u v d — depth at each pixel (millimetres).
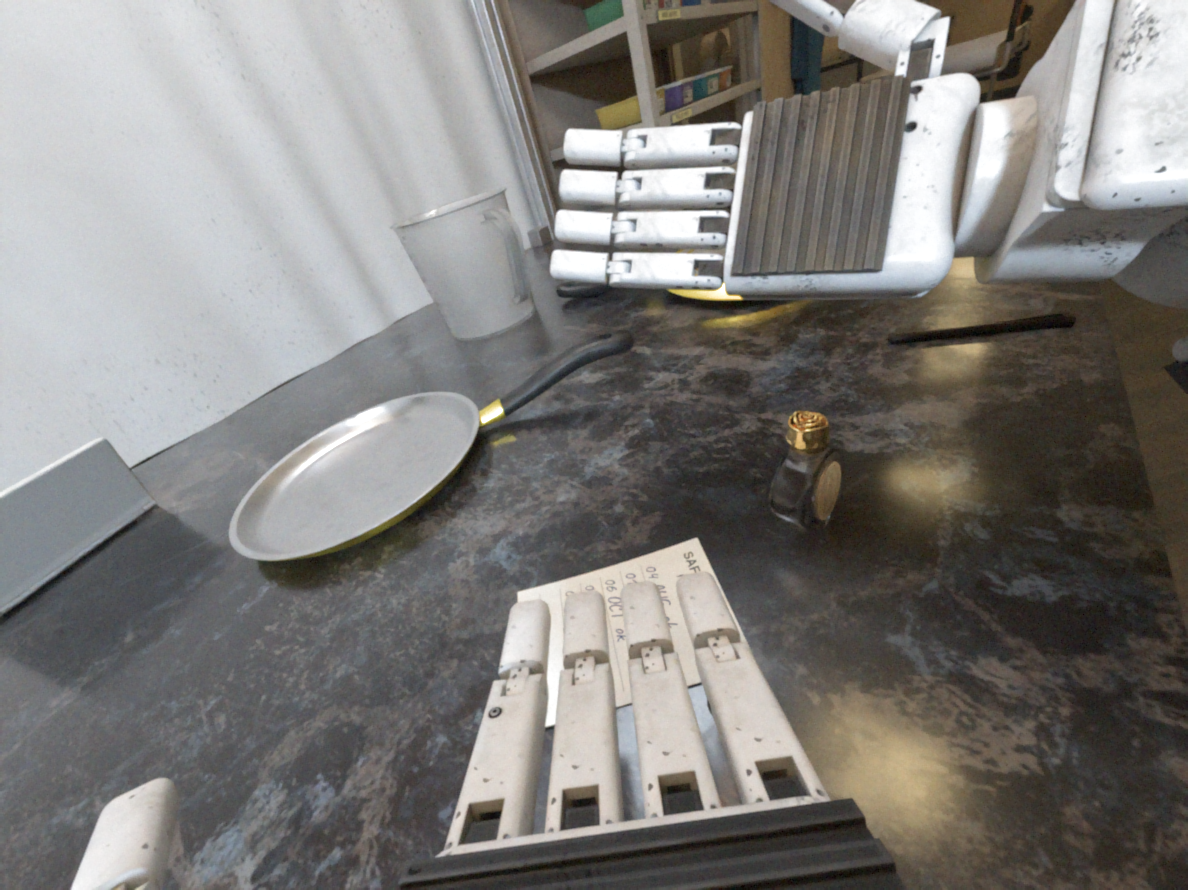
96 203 536
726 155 213
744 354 407
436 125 843
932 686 171
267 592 319
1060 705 157
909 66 180
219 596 330
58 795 234
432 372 581
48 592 398
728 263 204
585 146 227
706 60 3128
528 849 72
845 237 181
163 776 227
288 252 695
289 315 705
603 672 127
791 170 190
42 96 497
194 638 301
